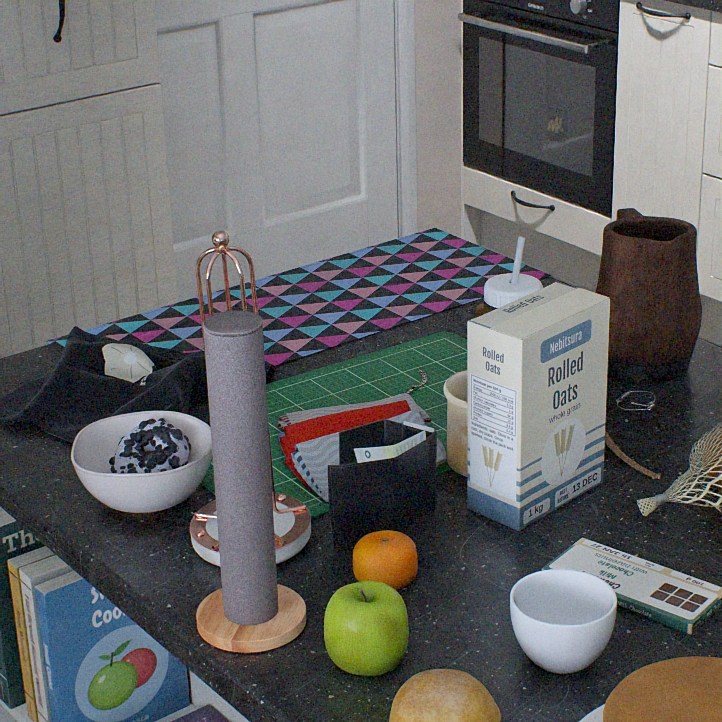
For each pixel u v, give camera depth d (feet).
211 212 14.260
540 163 14.836
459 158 15.743
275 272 14.874
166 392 6.119
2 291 10.988
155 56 11.122
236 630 4.897
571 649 4.613
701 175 13.331
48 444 6.116
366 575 5.109
